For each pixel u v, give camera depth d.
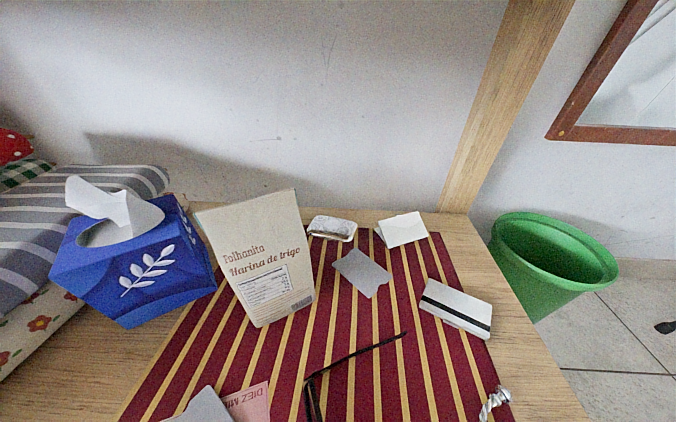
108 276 0.234
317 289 0.337
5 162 0.362
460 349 0.277
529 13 0.283
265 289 0.245
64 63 0.415
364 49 0.384
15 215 0.286
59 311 0.270
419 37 0.370
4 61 0.417
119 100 0.454
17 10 0.367
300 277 0.265
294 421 0.220
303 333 0.286
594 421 0.460
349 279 0.348
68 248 0.233
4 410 0.220
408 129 0.470
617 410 0.475
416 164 0.522
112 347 0.267
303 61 0.398
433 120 0.456
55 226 0.274
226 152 0.521
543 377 0.258
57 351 0.262
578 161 0.502
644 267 0.721
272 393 0.237
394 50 0.383
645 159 0.493
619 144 0.473
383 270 0.364
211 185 0.585
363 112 0.451
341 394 0.238
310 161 0.528
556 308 0.477
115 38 0.387
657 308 0.668
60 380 0.240
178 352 0.264
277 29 0.370
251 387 0.240
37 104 0.466
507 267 0.476
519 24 0.292
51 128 0.499
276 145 0.505
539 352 0.279
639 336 0.601
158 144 0.515
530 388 0.249
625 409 0.477
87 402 0.227
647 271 0.733
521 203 0.584
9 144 0.363
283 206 0.226
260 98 0.441
